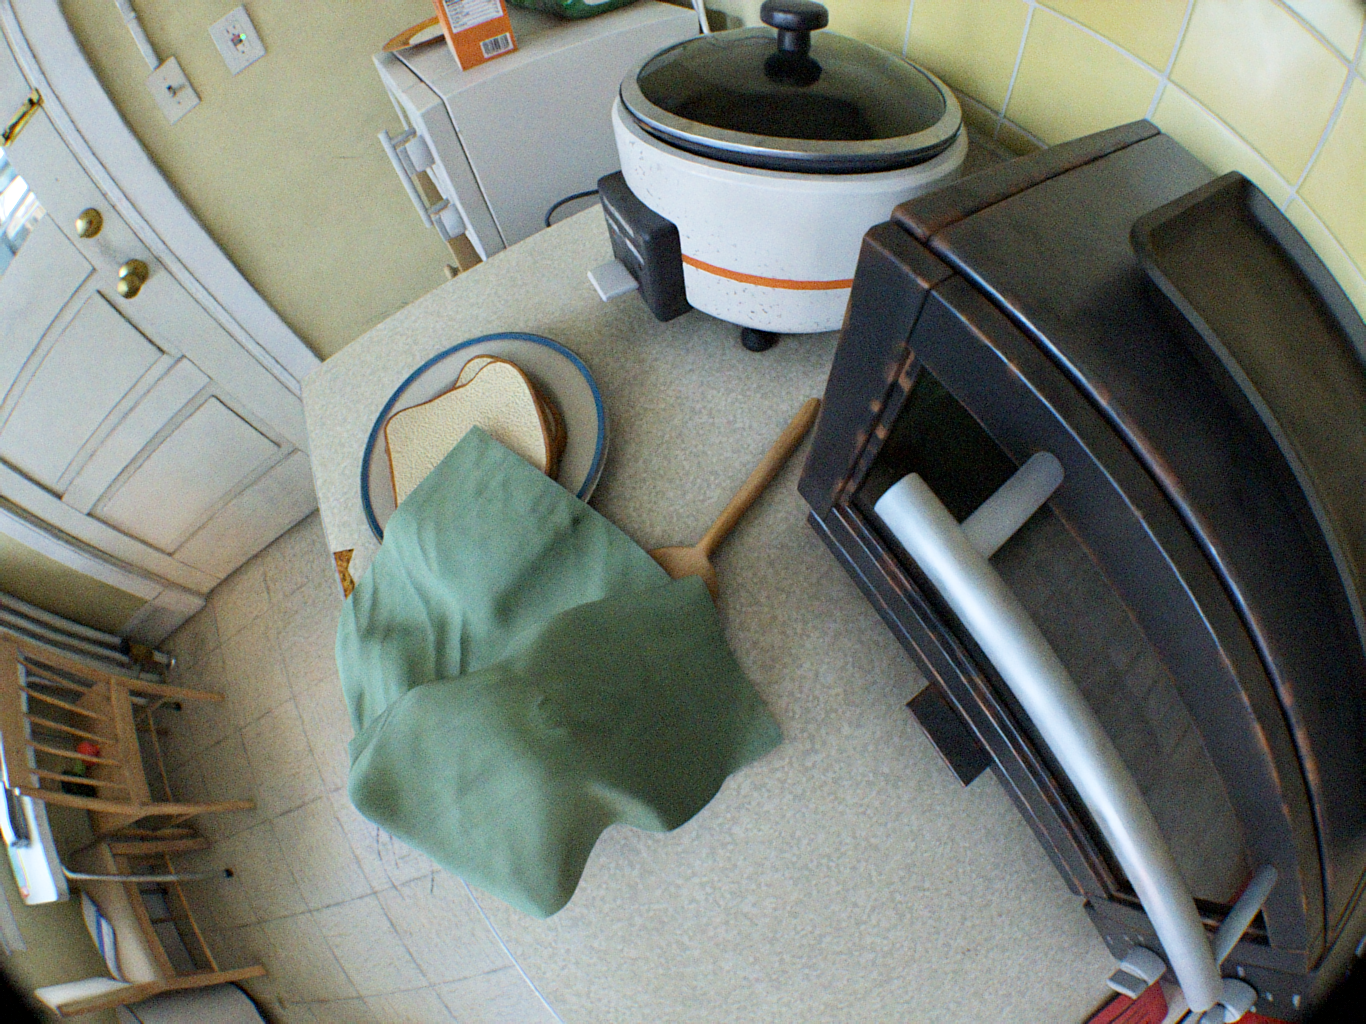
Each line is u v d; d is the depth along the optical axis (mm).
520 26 471
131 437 778
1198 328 81
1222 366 80
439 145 422
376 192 823
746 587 296
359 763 187
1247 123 116
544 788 183
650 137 255
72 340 527
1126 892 125
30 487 575
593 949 209
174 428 873
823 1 357
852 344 155
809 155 216
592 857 236
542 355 363
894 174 226
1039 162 131
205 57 394
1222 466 80
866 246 122
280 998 680
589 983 198
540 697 204
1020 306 104
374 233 891
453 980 798
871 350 148
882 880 214
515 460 304
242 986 668
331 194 764
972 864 209
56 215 349
